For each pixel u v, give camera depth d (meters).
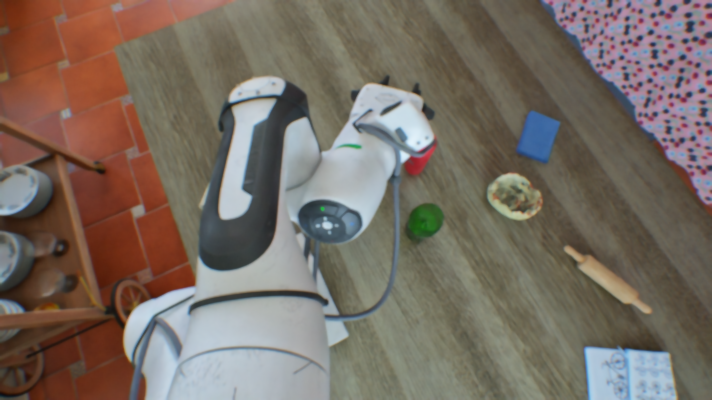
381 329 0.810
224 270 0.234
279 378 0.199
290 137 0.352
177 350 0.365
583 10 0.971
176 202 0.894
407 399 0.769
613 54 0.940
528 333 0.808
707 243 0.868
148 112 0.966
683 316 0.819
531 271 0.847
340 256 0.857
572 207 0.893
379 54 1.022
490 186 0.880
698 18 0.751
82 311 1.123
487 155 0.933
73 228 1.291
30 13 1.924
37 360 1.400
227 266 0.233
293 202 0.373
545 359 0.792
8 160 1.679
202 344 0.214
